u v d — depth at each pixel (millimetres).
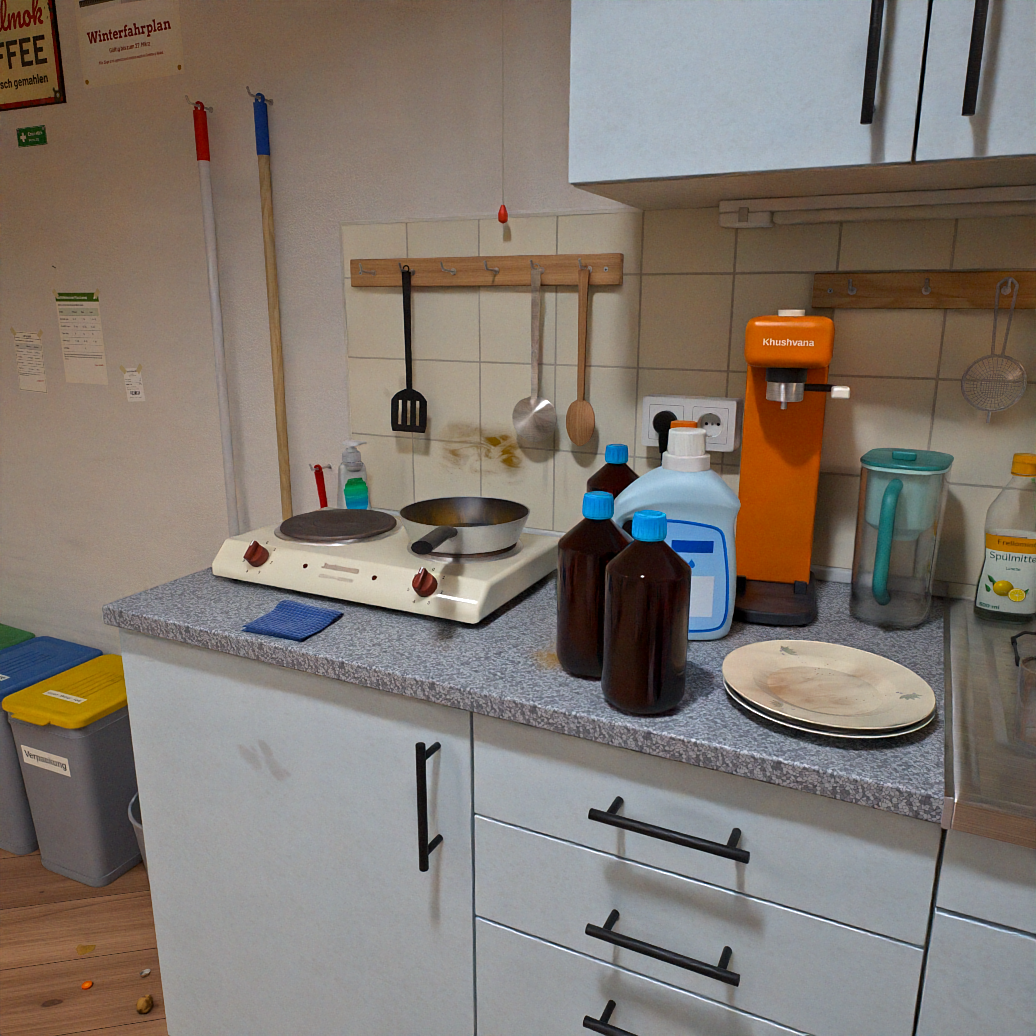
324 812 1125
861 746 825
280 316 1700
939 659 1031
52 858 1951
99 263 1891
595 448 1453
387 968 1138
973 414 1189
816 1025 871
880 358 1226
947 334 1181
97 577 2139
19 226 1980
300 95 1566
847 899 825
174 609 1187
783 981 876
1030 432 1163
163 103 1712
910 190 1090
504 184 1428
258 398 1773
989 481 1199
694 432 1036
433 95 1449
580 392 1397
